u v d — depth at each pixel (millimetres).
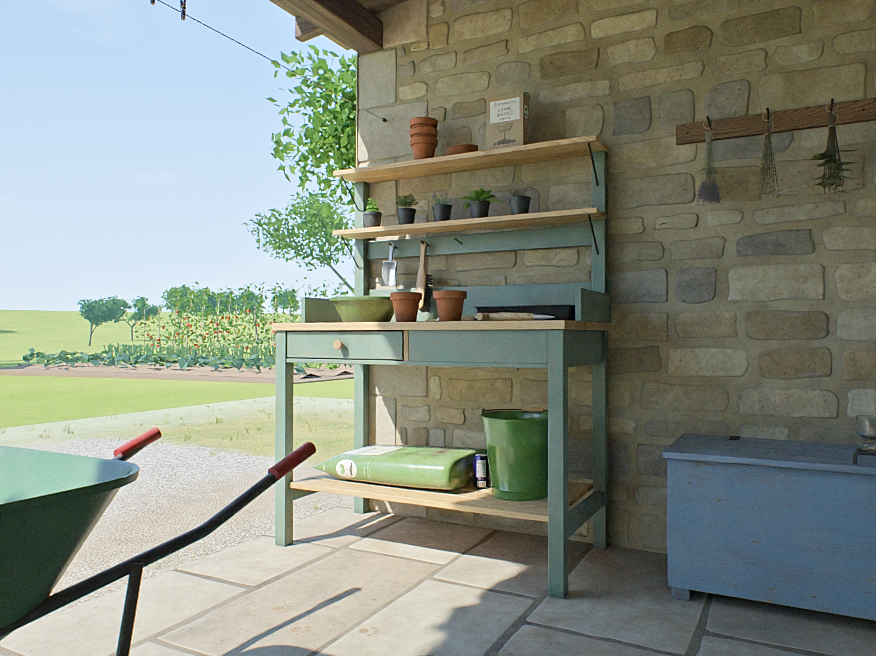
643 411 2520
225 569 2308
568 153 2574
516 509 2175
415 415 2969
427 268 2953
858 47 2210
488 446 2351
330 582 2187
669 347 2479
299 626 1856
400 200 3025
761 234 2337
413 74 2999
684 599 2031
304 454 1531
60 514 1020
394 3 2983
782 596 1901
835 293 2235
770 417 2320
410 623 1876
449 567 2329
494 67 2819
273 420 6350
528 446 2269
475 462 2470
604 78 2602
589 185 2619
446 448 2624
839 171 2229
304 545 2573
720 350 2392
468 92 2866
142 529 2788
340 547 2552
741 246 2366
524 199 2570
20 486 1300
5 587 988
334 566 2339
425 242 2864
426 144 2789
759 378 2339
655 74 2507
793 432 2288
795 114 2270
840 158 2228
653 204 2507
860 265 2198
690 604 2007
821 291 2250
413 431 2972
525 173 2741
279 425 2572
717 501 1982
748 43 2363
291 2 2636
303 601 2031
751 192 2353
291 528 2588
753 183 2350
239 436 5341
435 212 2739
